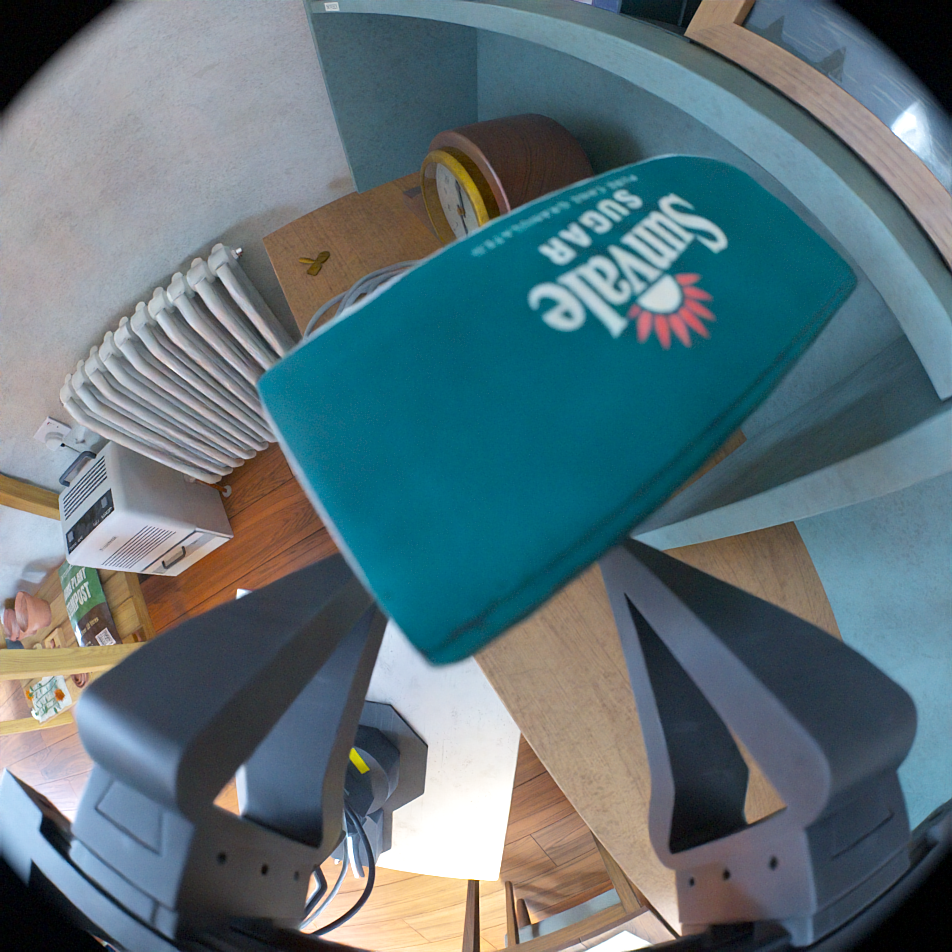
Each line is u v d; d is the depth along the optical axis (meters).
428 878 0.844
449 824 0.464
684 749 0.053
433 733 0.504
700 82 0.062
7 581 0.694
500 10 0.086
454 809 0.471
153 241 0.449
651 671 0.066
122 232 0.386
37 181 0.170
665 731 0.056
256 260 0.645
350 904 0.796
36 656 0.406
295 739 0.057
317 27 0.206
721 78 0.061
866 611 0.284
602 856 0.599
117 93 0.164
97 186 0.277
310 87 0.370
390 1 0.116
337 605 0.061
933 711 0.165
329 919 0.764
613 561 0.086
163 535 0.828
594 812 0.306
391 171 0.492
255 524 1.132
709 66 0.065
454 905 0.807
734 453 0.367
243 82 0.296
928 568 0.187
